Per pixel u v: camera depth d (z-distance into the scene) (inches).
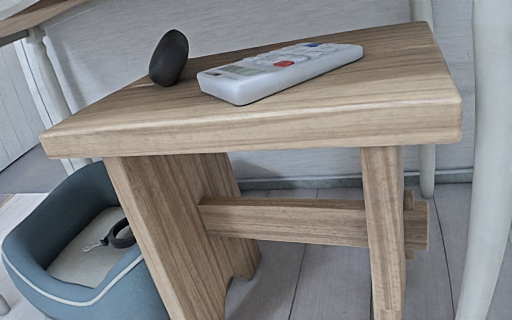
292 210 18.92
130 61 36.93
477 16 8.21
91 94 40.64
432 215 29.98
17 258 27.33
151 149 12.66
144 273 22.93
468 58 27.63
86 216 37.16
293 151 36.85
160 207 18.23
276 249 30.76
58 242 33.35
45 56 36.77
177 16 33.02
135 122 12.58
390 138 9.33
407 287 24.16
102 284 23.74
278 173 38.81
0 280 34.99
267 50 19.41
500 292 21.10
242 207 20.13
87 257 31.84
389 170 11.39
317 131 9.97
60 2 17.02
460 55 27.74
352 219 17.82
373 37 16.22
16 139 74.89
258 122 10.50
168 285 18.86
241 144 11.14
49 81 37.59
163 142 12.28
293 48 14.91
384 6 27.71
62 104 39.13
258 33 31.71
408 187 34.29
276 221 19.74
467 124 30.39
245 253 27.32
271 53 14.54
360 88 10.31
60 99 38.85
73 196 35.86
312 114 9.77
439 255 25.90
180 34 18.23
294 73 11.87
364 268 26.68
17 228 29.85
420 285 24.00
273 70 11.84
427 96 8.67
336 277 26.54
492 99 8.81
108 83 39.16
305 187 38.06
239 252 26.38
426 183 31.19
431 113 8.62
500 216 10.24
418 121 8.84
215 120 11.06
